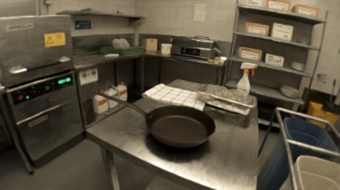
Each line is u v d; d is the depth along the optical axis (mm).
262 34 1845
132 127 628
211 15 2428
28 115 1168
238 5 1791
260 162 1664
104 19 2464
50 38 1179
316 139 818
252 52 2006
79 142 1830
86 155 1654
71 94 1546
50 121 1383
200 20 2540
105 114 2158
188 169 445
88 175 1408
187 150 522
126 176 1457
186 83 1182
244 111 747
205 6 2412
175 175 430
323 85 1910
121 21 2817
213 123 602
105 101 2199
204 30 2576
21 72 984
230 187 384
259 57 1983
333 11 1501
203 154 506
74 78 1534
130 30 3107
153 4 2817
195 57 2366
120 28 2852
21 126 1121
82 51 2264
